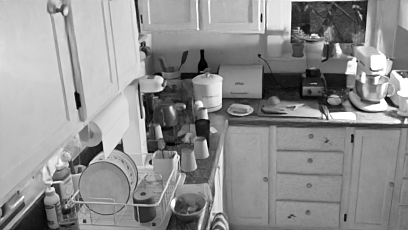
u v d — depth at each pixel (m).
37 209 1.519
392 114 2.454
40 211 1.539
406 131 2.398
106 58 1.424
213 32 2.642
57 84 1.099
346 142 2.463
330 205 2.588
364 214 2.586
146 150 1.961
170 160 1.716
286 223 2.667
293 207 2.623
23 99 0.949
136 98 1.801
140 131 1.858
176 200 1.604
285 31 2.988
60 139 1.106
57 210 1.513
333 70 2.918
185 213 1.552
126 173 1.599
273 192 2.628
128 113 1.703
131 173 1.587
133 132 1.851
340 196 2.560
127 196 1.526
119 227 1.515
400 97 2.404
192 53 3.017
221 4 2.565
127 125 1.695
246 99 2.764
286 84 2.987
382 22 2.775
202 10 2.586
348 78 2.921
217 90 2.542
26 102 0.960
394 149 2.421
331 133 2.435
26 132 0.961
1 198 0.866
